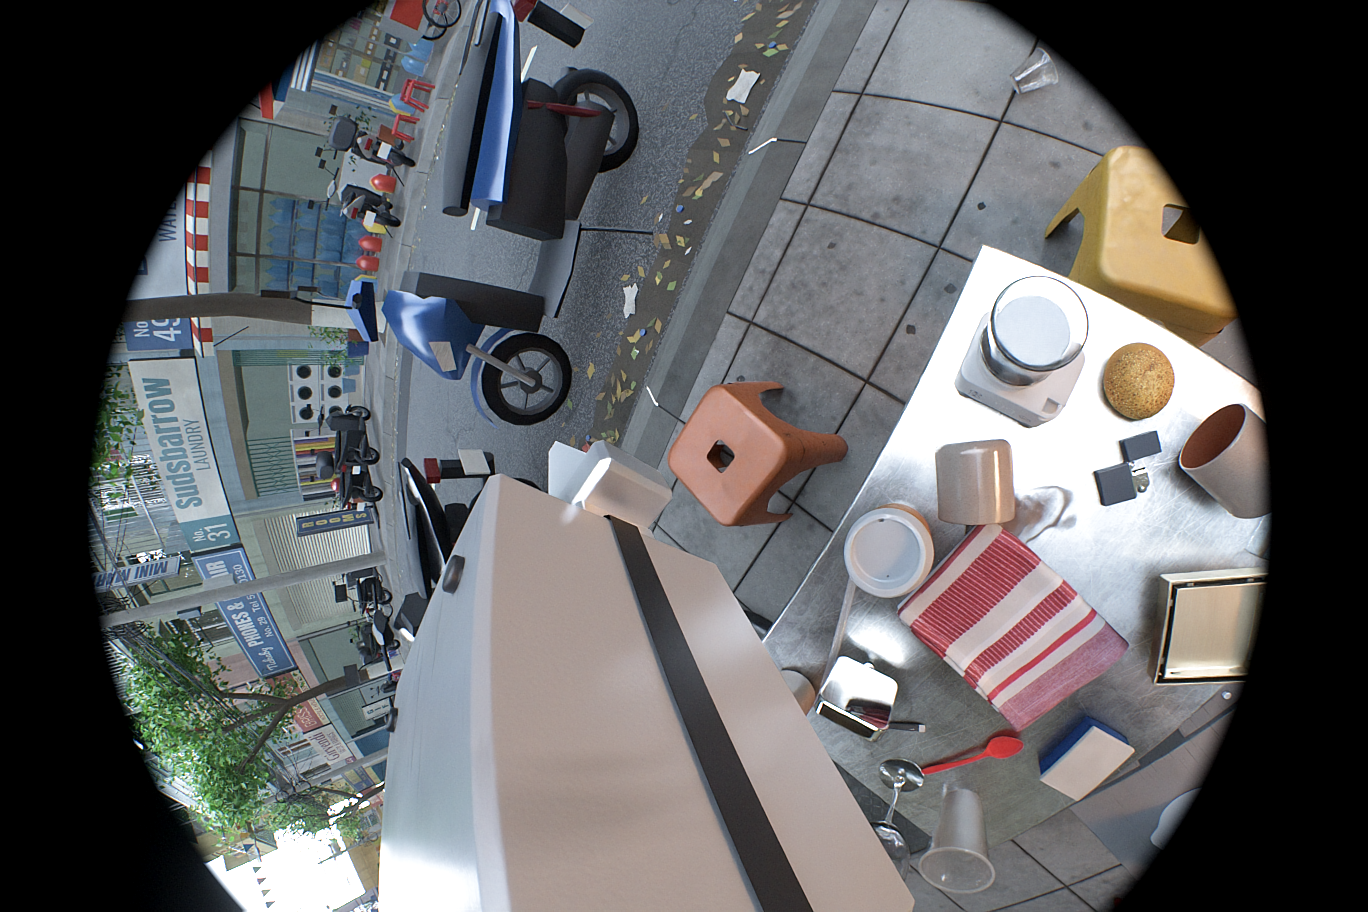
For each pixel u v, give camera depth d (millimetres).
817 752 54
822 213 835
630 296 1464
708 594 77
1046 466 294
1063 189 466
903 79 586
